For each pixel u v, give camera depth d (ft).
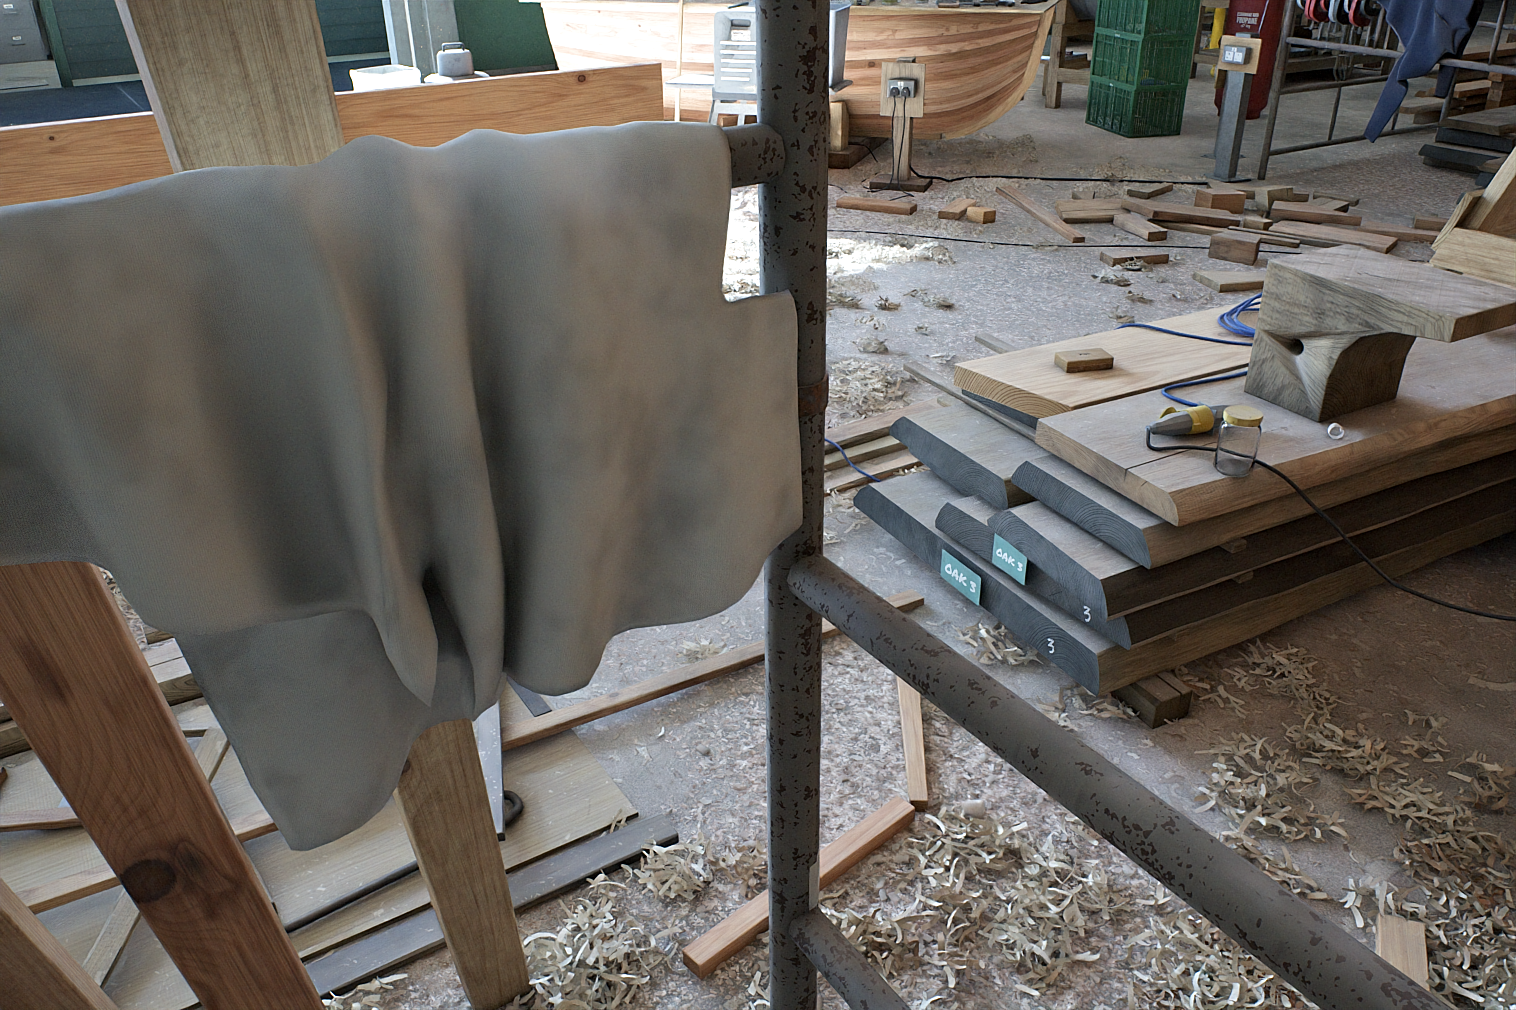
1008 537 8.158
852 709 8.060
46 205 1.607
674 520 2.248
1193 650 8.081
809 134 2.186
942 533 9.133
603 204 1.963
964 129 23.673
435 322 1.797
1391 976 1.595
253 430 1.804
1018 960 6.140
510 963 5.586
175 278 1.662
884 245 18.283
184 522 1.679
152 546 1.658
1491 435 8.536
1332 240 18.080
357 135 13.245
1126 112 25.887
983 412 9.526
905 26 21.722
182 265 1.668
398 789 3.987
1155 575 7.415
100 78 35.797
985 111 23.282
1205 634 8.110
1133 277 16.764
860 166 23.512
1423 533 8.704
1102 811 1.935
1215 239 17.455
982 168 23.185
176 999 5.938
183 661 8.362
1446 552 9.325
